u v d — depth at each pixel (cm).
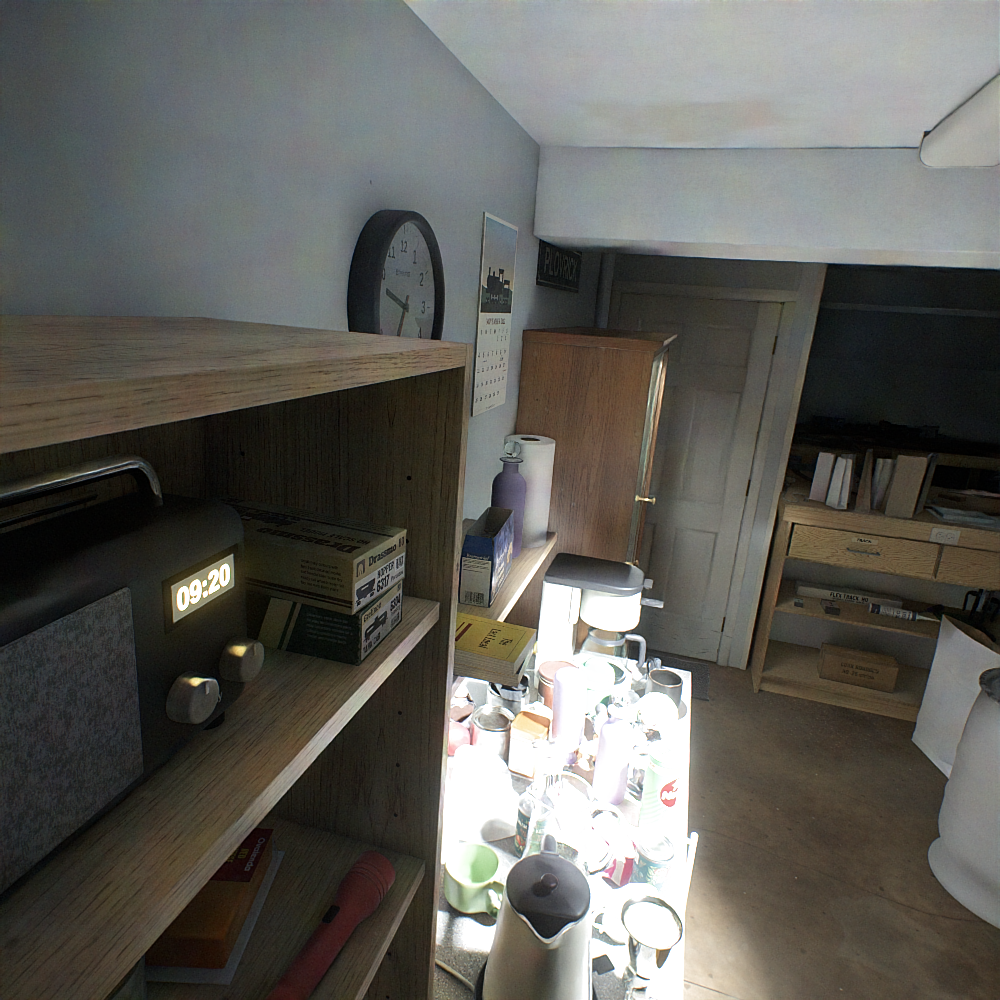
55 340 35.9
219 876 67.9
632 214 182.0
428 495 65.4
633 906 104.3
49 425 22.4
